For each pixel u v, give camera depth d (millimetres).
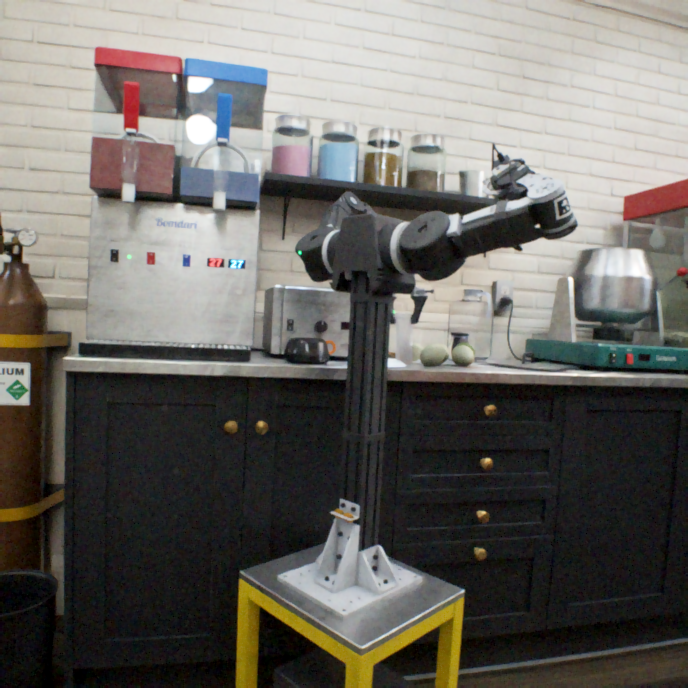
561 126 2092
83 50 1696
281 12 1828
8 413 1496
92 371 1200
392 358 1473
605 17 2114
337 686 1122
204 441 1310
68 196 1710
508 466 1501
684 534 1650
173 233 1406
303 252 1183
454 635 1111
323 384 1362
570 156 2112
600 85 2124
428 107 1965
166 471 1293
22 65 1657
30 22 1654
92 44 1696
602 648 1680
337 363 1441
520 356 2099
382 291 1061
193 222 1416
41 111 1674
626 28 2139
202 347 1433
